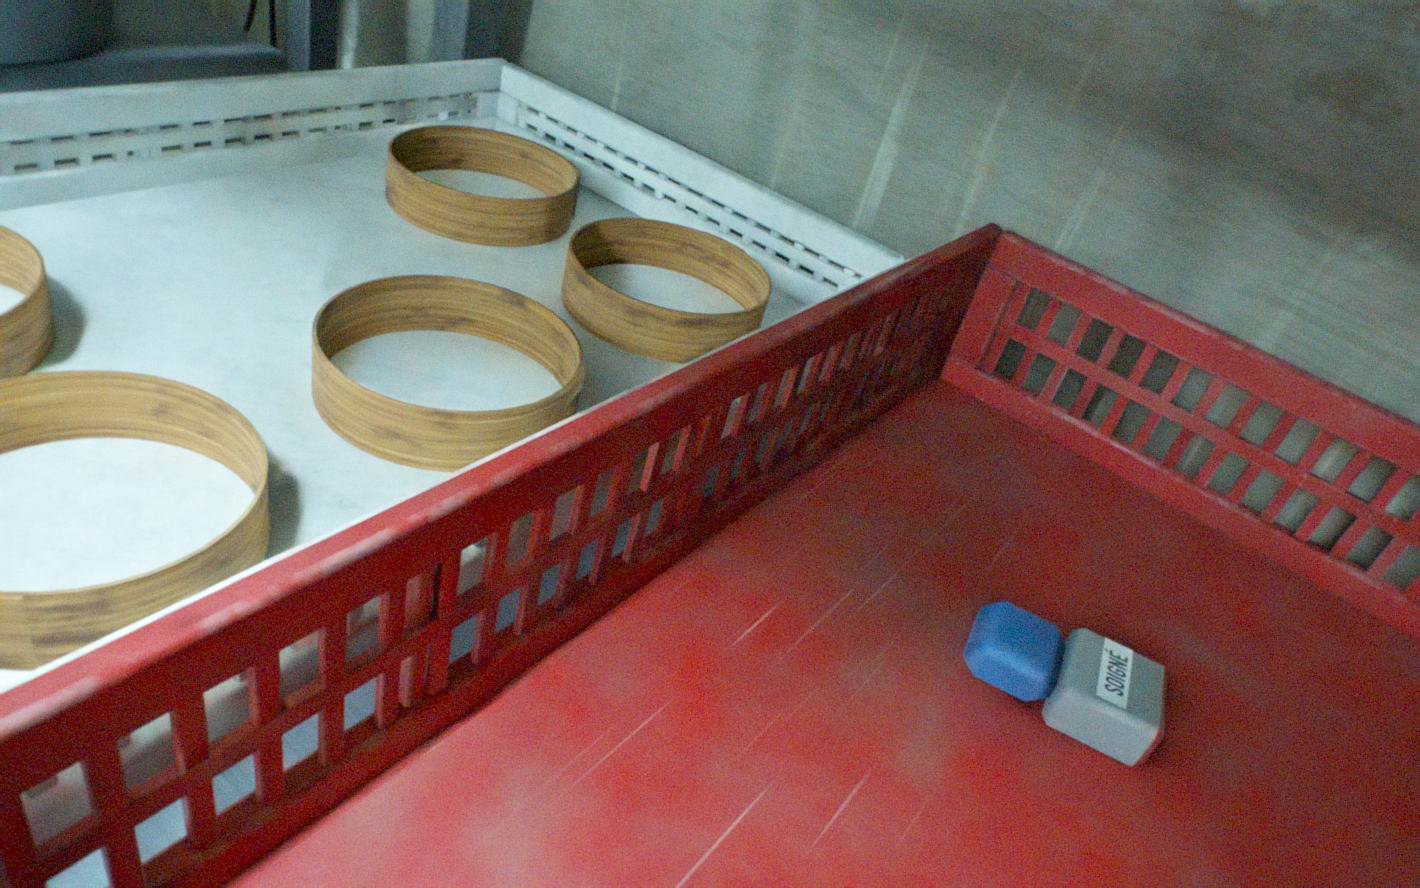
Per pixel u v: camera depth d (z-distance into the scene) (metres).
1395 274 0.539
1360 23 0.511
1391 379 0.554
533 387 0.525
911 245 0.709
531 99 0.773
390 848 0.299
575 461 0.318
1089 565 0.519
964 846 0.353
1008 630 0.418
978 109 0.645
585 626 0.395
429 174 0.718
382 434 0.439
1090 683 0.402
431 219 0.637
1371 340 0.556
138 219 0.565
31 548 0.356
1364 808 0.419
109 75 0.753
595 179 0.765
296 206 0.626
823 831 0.344
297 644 0.326
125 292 0.502
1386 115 0.519
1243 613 0.518
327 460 0.437
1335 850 0.395
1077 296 0.583
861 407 0.559
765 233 0.696
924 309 0.562
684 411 0.366
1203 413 0.568
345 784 0.305
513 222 0.643
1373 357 0.557
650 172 0.736
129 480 0.396
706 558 0.447
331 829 0.299
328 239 0.601
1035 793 0.381
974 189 0.667
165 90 0.576
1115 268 0.633
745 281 0.659
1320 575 0.559
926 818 0.359
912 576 0.474
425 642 0.305
